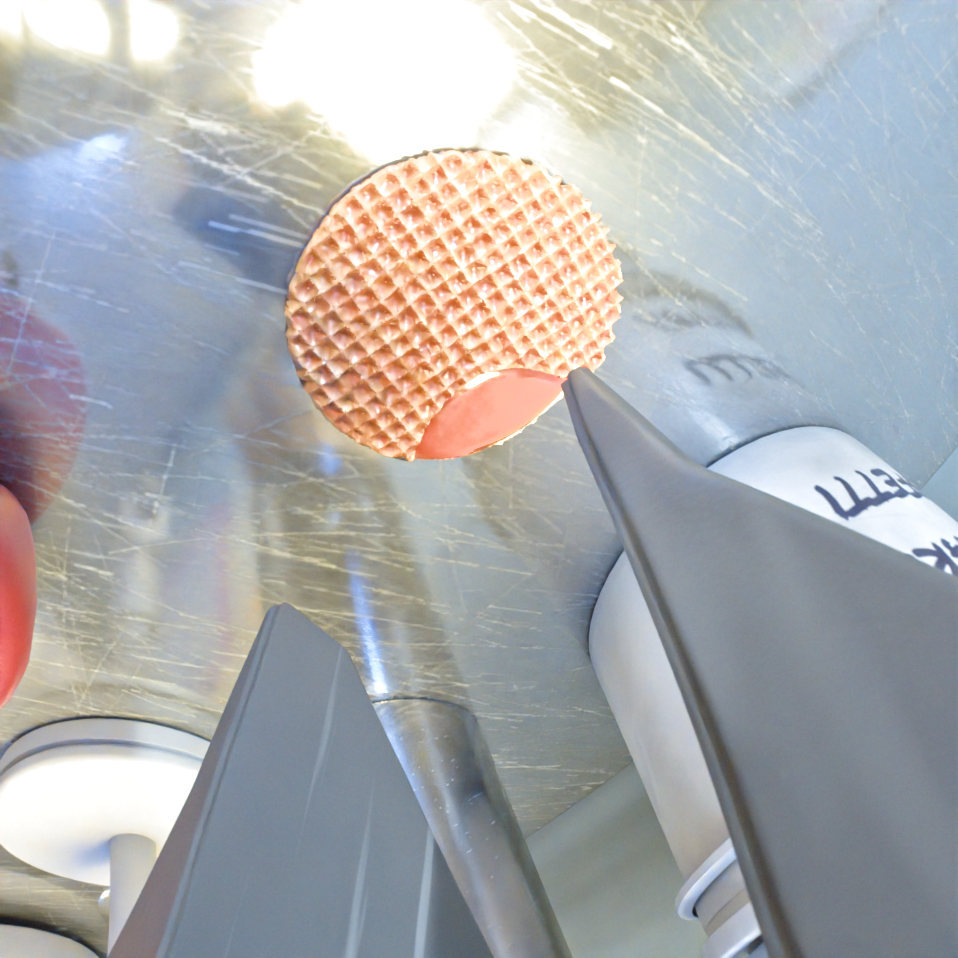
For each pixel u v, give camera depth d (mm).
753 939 168
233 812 61
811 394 232
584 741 329
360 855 70
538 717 302
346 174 147
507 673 275
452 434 193
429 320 167
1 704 129
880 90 164
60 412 159
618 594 246
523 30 135
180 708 237
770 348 214
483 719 291
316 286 156
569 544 240
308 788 70
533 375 189
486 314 170
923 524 187
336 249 153
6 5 105
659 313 194
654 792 220
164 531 191
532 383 190
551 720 307
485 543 229
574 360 190
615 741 339
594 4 133
